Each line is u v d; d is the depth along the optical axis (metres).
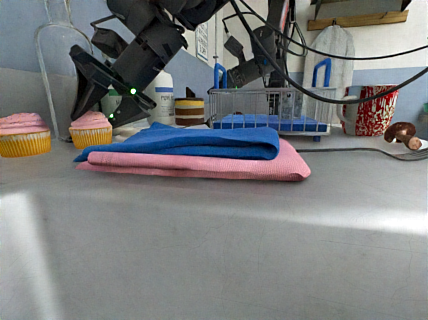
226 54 2.130
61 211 0.176
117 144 0.226
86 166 0.223
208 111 1.631
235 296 0.158
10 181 0.198
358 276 0.133
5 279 0.169
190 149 0.210
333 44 1.833
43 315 0.198
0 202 0.164
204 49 1.452
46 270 0.193
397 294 0.130
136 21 0.301
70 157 0.280
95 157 0.204
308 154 0.281
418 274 0.125
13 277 0.174
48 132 0.308
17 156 0.282
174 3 0.276
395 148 0.309
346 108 0.421
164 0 0.251
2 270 0.167
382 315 0.136
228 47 0.577
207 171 0.198
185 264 0.161
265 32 0.531
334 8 1.841
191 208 0.149
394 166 0.228
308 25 1.896
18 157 0.283
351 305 0.139
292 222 0.134
